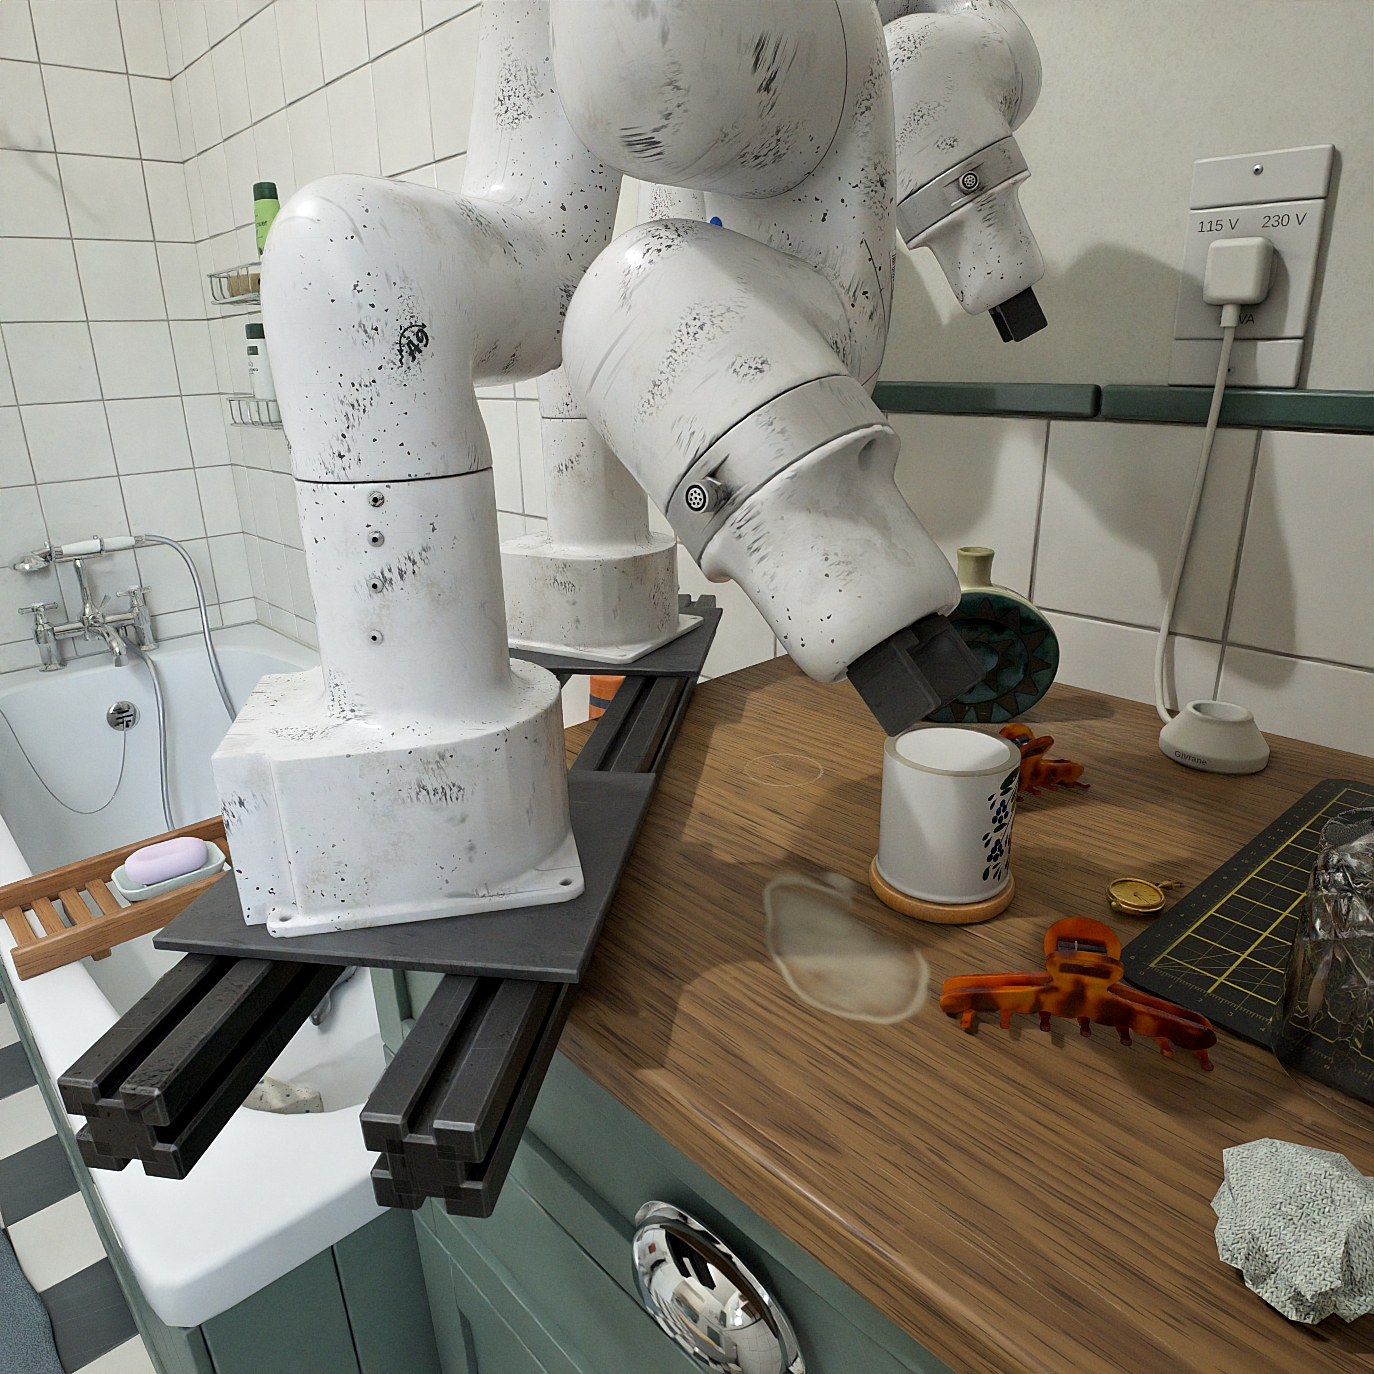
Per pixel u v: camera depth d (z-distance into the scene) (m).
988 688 0.687
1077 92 0.662
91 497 1.913
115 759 1.927
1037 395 0.729
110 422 1.905
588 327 0.301
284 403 0.352
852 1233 0.296
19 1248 1.245
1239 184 0.597
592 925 0.379
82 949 0.948
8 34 1.637
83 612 1.899
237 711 2.039
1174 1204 0.300
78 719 1.869
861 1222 0.298
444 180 1.235
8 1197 1.325
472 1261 0.636
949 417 0.793
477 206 0.377
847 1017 0.393
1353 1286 0.246
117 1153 0.315
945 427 0.799
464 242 0.353
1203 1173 0.311
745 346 0.281
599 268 0.298
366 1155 0.709
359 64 1.316
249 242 1.734
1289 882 0.475
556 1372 0.575
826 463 0.276
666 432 0.290
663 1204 0.415
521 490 1.283
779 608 0.282
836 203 0.324
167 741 1.992
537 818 0.405
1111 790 0.587
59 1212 1.302
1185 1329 0.260
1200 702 0.634
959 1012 0.393
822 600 0.274
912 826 0.448
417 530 0.359
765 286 0.295
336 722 0.385
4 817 1.670
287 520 1.924
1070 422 0.720
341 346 0.331
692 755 0.653
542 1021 0.369
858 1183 0.313
